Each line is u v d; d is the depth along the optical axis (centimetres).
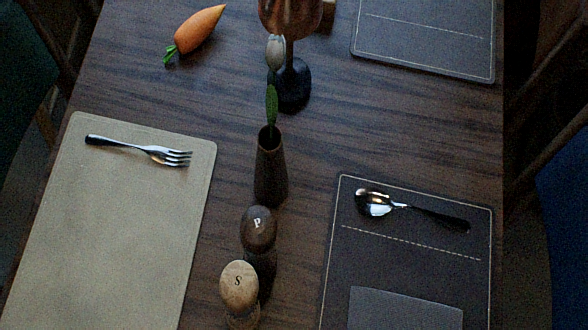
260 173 87.1
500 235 91.0
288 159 96.2
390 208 91.1
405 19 107.2
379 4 108.5
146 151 94.9
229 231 91.2
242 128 98.6
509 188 109.4
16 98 100.6
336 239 90.1
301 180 94.7
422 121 99.2
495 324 85.5
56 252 89.2
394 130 98.5
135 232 90.5
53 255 89.0
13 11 96.3
